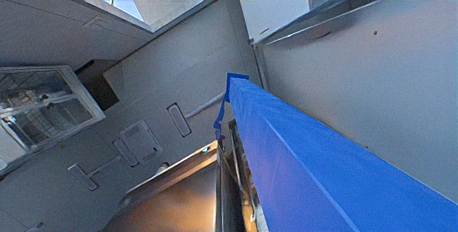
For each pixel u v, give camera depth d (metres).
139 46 1.293
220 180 0.559
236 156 0.929
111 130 1.623
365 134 0.540
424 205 0.066
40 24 0.532
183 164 0.687
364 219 0.056
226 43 1.514
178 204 0.483
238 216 0.621
